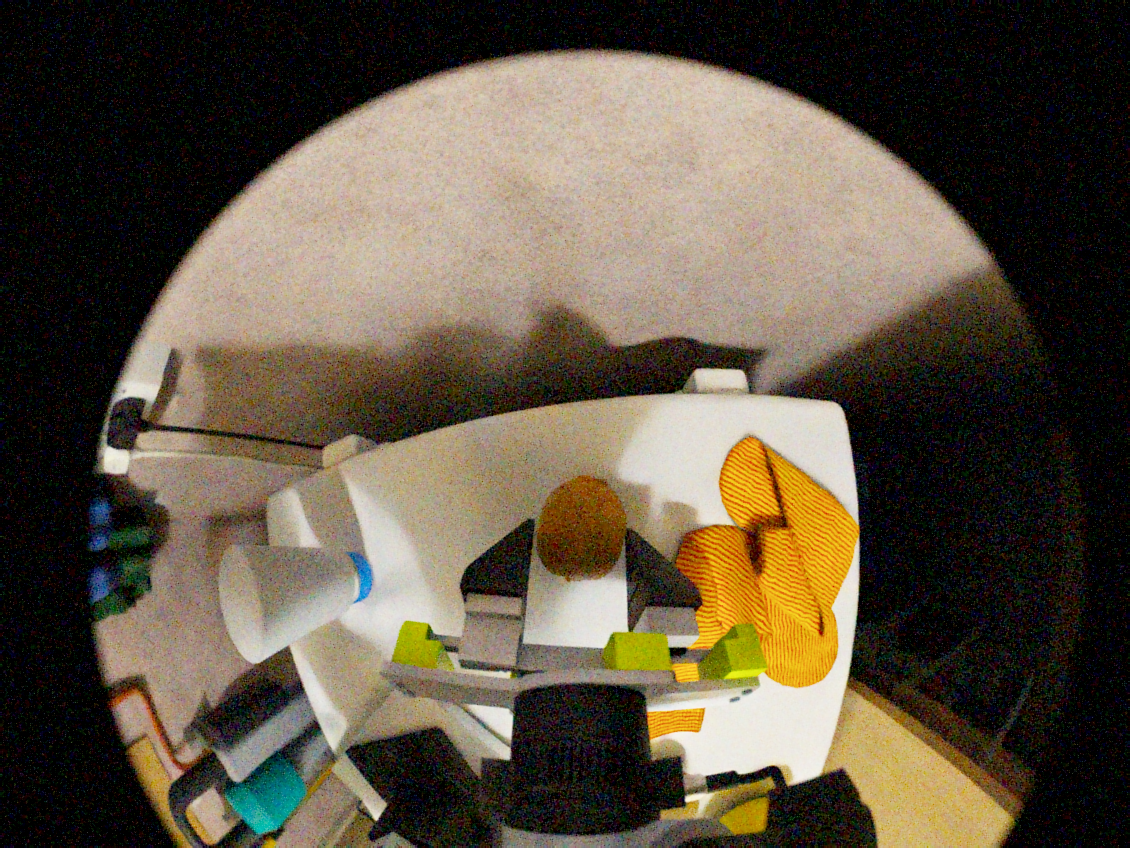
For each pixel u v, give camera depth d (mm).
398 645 113
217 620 374
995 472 308
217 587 389
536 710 95
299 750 260
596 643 199
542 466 186
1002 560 317
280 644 102
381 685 206
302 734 289
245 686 422
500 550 140
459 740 191
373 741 194
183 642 241
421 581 195
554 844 63
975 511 427
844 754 202
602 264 154
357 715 211
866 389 333
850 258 95
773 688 203
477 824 188
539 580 194
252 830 101
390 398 290
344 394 241
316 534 192
